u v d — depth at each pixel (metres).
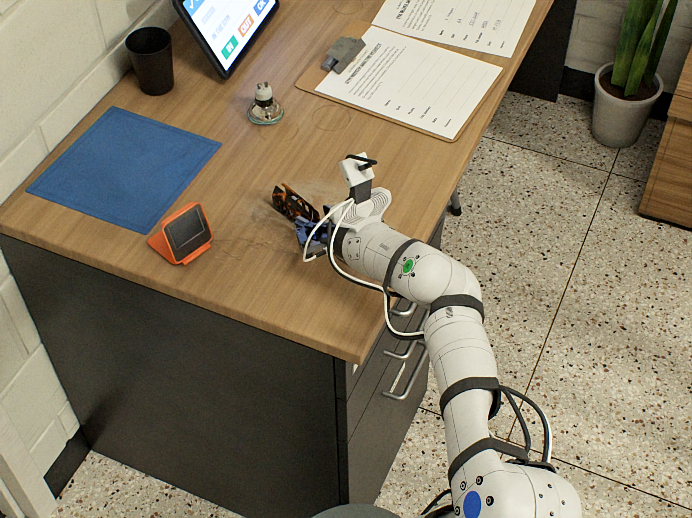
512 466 0.918
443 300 1.103
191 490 1.971
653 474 2.001
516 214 2.498
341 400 1.425
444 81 1.684
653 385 2.145
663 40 2.418
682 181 2.323
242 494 1.865
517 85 2.802
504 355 2.205
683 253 2.401
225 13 1.685
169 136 1.606
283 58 1.743
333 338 1.327
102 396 1.810
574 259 2.394
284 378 1.447
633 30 2.399
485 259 2.398
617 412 2.101
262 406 1.548
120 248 1.443
